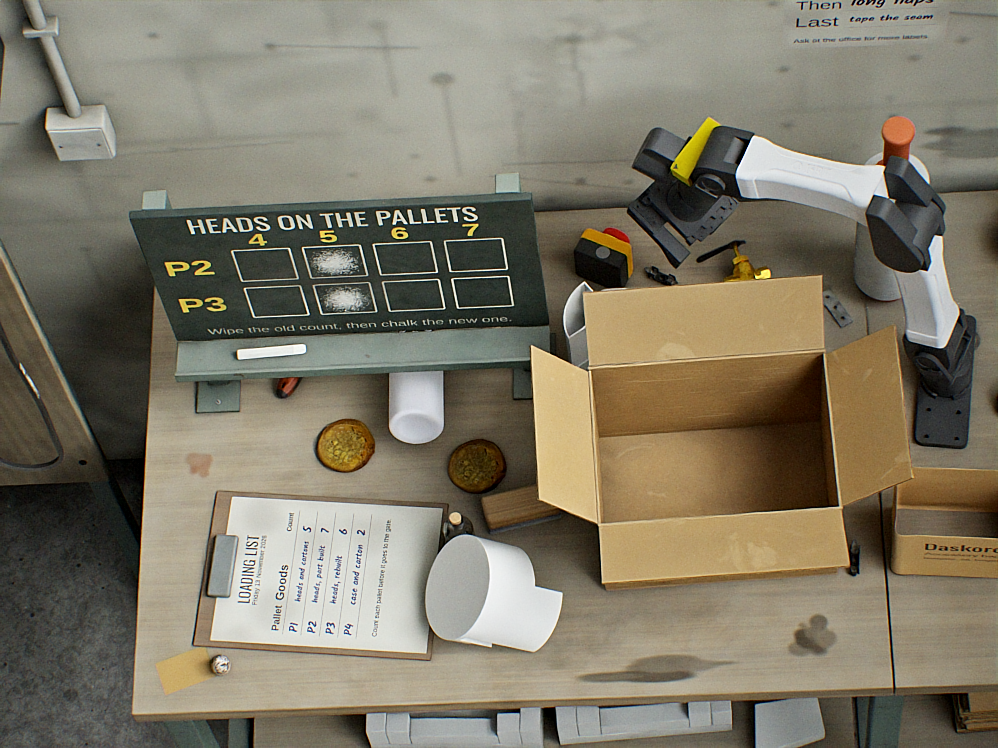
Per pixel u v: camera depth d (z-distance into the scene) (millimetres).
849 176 3530
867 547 3791
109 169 3972
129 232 4130
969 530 3790
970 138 3917
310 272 3664
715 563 3520
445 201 3514
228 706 3761
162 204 3544
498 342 3793
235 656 3792
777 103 3833
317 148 3927
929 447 3849
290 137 3901
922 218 3549
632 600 3783
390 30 3670
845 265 3985
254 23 3653
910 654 3718
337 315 3769
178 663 3794
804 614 3755
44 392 3920
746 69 3758
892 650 3724
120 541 4414
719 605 3770
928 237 3552
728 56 3730
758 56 3731
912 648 3722
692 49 3715
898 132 3609
